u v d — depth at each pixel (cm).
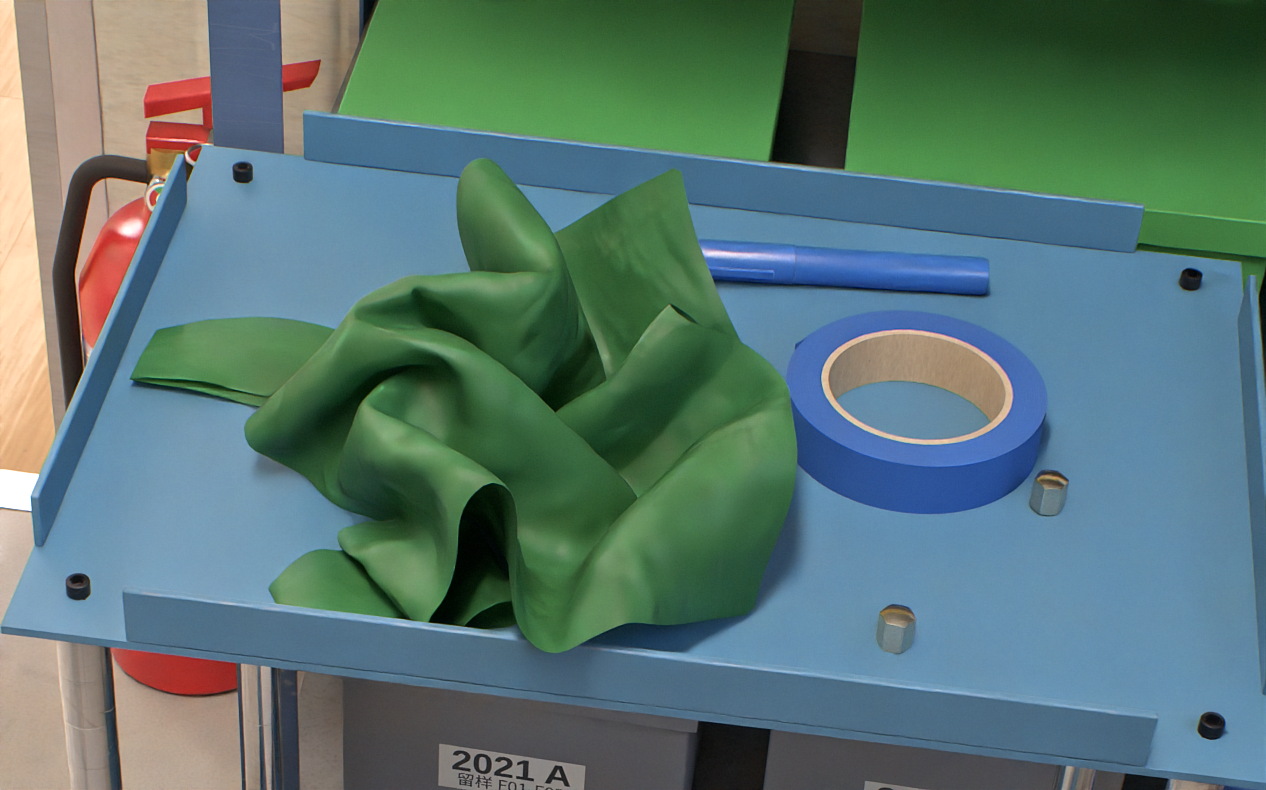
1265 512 117.7
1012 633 115.4
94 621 113.3
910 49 152.0
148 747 200.9
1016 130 146.6
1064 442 124.7
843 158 170.3
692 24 152.8
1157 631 115.9
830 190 135.4
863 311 131.1
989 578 117.8
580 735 171.3
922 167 143.6
